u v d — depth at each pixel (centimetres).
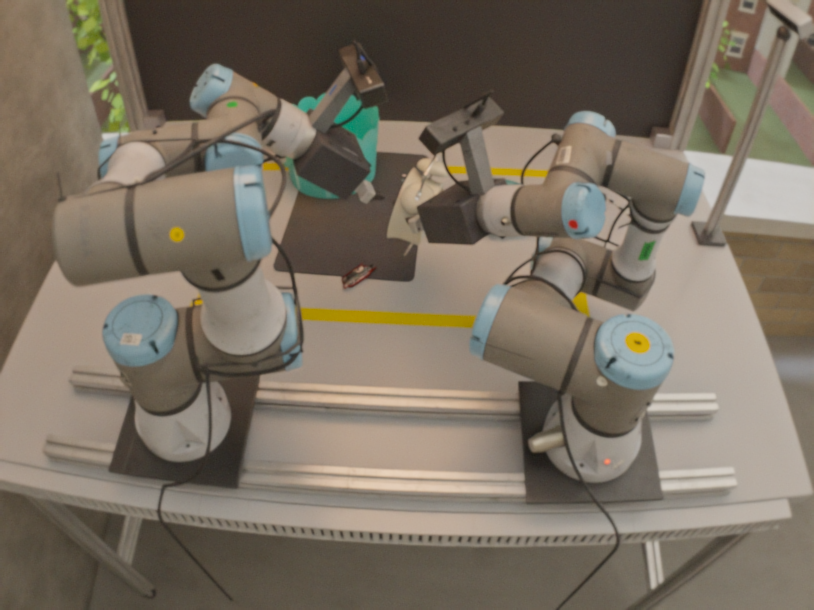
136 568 142.6
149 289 99.5
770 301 183.9
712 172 167.5
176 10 113.9
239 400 81.3
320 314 96.4
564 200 66.5
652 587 121.1
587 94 125.7
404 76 125.3
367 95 69.4
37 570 112.2
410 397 83.6
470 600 141.0
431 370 89.7
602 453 70.3
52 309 96.0
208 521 75.7
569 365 64.5
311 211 112.4
